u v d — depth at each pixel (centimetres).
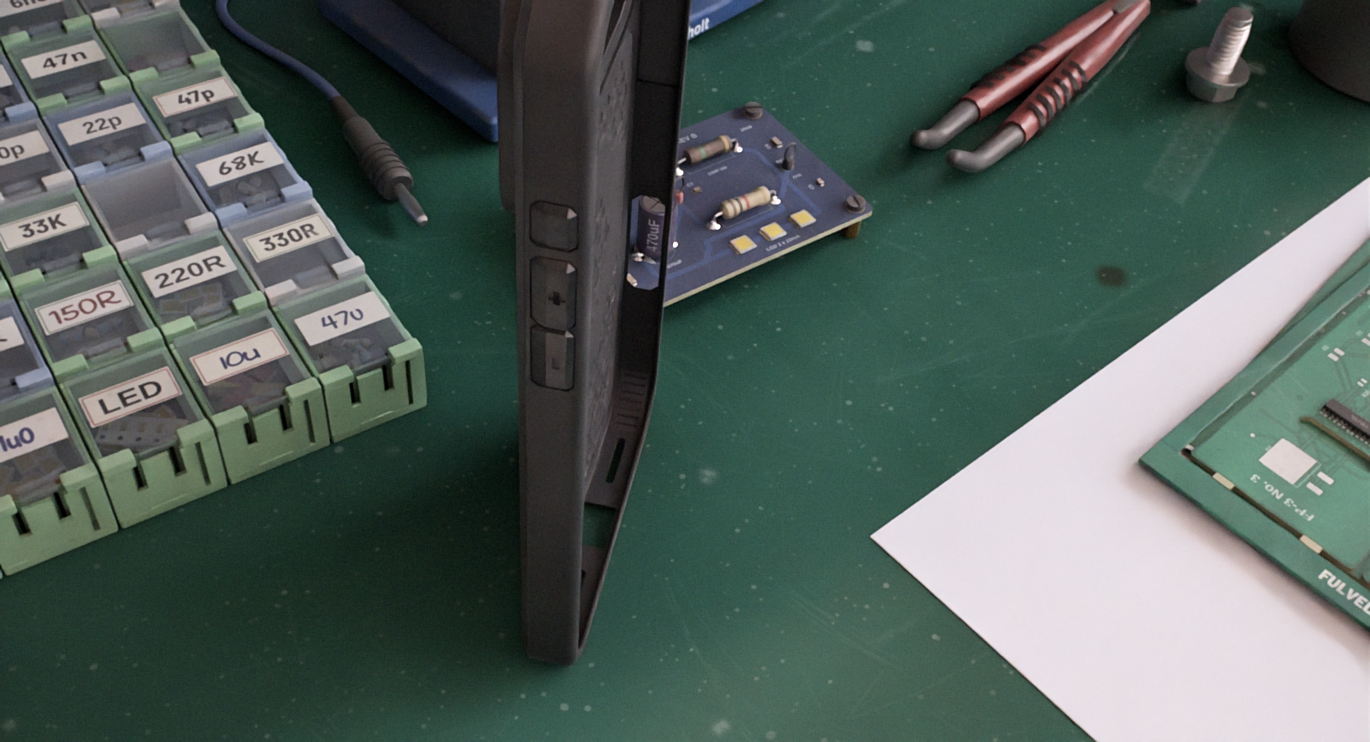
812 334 38.2
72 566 31.9
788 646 31.8
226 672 30.5
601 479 34.2
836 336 38.2
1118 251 41.2
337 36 45.3
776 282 39.4
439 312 37.8
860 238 40.8
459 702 30.4
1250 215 42.6
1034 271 40.4
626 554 33.1
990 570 33.5
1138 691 31.6
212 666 30.5
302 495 33.6
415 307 37.8
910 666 31.7
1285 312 39.9
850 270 39.9
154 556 32.2
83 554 32.1
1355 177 44.1
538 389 23.8
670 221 31.3
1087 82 46.4
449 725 30.0
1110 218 42.1
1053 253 40.9
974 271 40.2
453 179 41.2
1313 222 42.5
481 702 30.4
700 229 39.1
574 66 19.0
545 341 22.7
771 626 32.1
